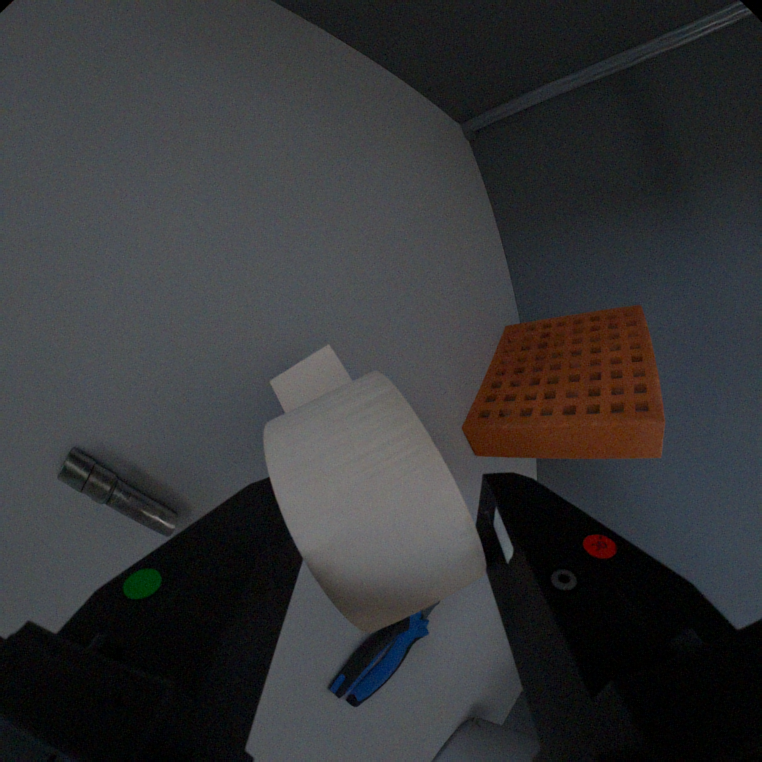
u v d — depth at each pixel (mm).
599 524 62
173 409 149
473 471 366
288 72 202
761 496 258
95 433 117
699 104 214
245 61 170
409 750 258
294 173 210
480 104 411
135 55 109
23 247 87
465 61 307
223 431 169
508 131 434
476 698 391
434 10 219
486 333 415
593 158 355
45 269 97
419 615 249
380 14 222
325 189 232
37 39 68
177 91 135
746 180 209
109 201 118
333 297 234
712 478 318
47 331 100
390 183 295
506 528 70
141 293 137
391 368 274
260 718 147
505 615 62
